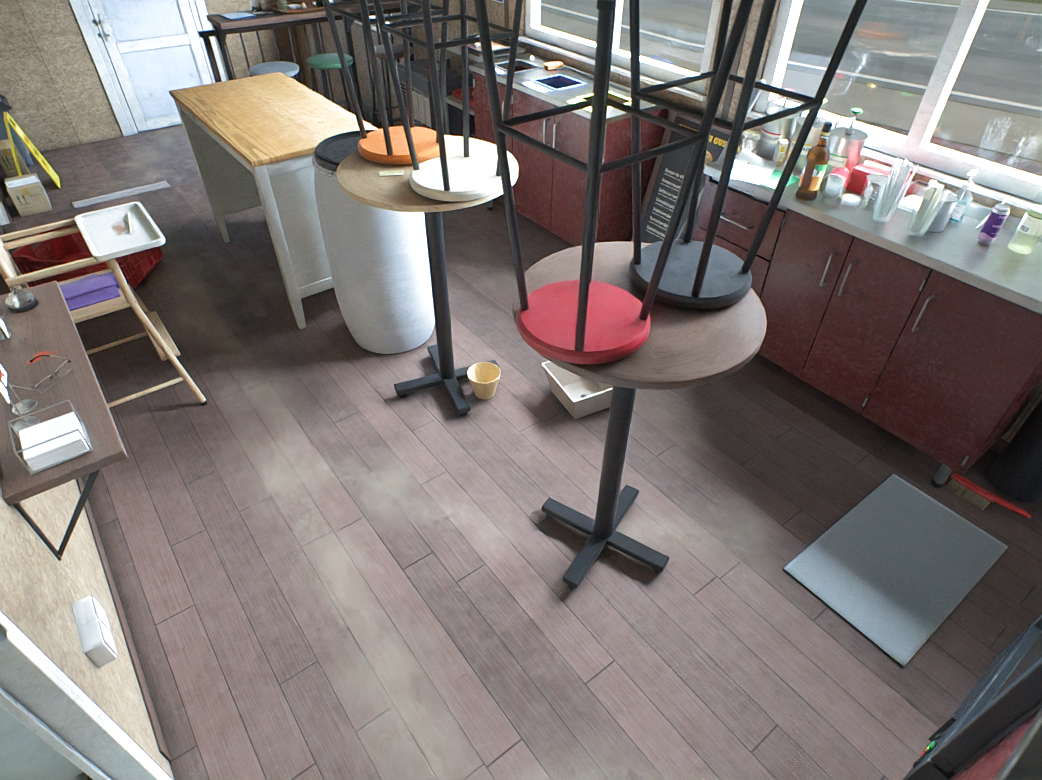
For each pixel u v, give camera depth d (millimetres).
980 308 2138
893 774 1782
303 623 2099
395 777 1760
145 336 3275
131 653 1943
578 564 2213
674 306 1653
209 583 2206
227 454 2663
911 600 2184
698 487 2561
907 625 2114
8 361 1858
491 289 3658
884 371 2507
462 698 1923
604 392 2768
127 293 2518
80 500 1642
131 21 6073
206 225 4204
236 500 2481
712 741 1841
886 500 2514
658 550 2332
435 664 2001
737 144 1307
